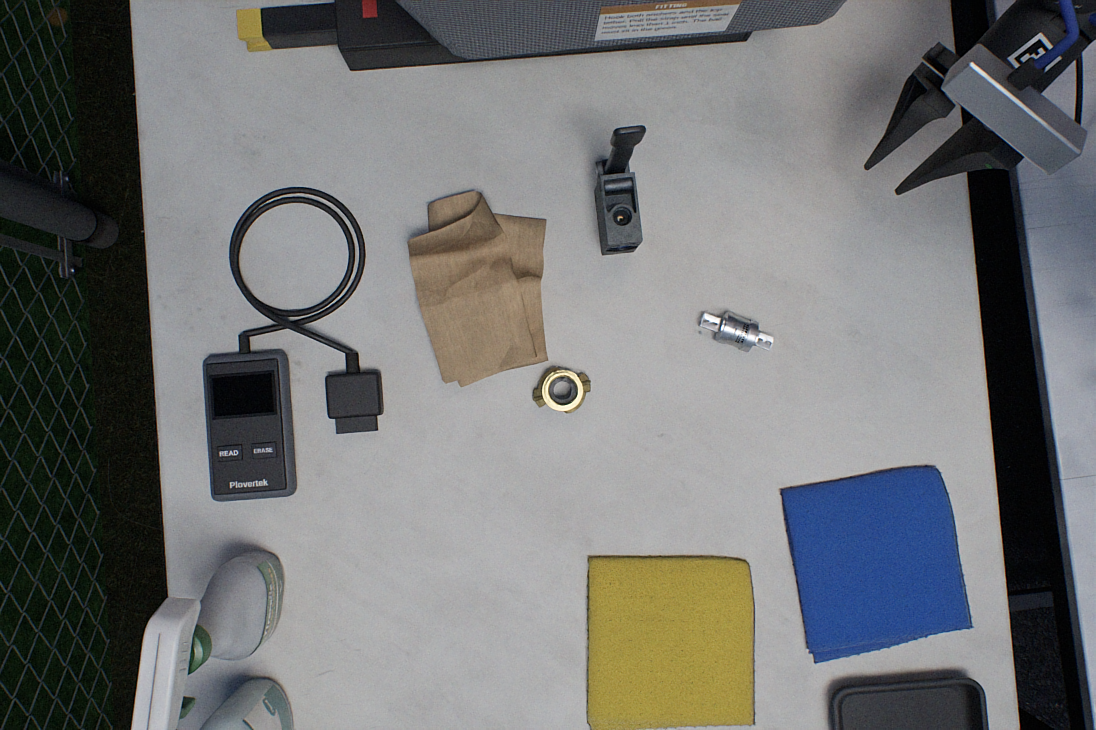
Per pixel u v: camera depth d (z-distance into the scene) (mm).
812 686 813
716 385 822
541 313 807
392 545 815
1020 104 549
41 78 1450
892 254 827
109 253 1567
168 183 825
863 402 822
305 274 823
